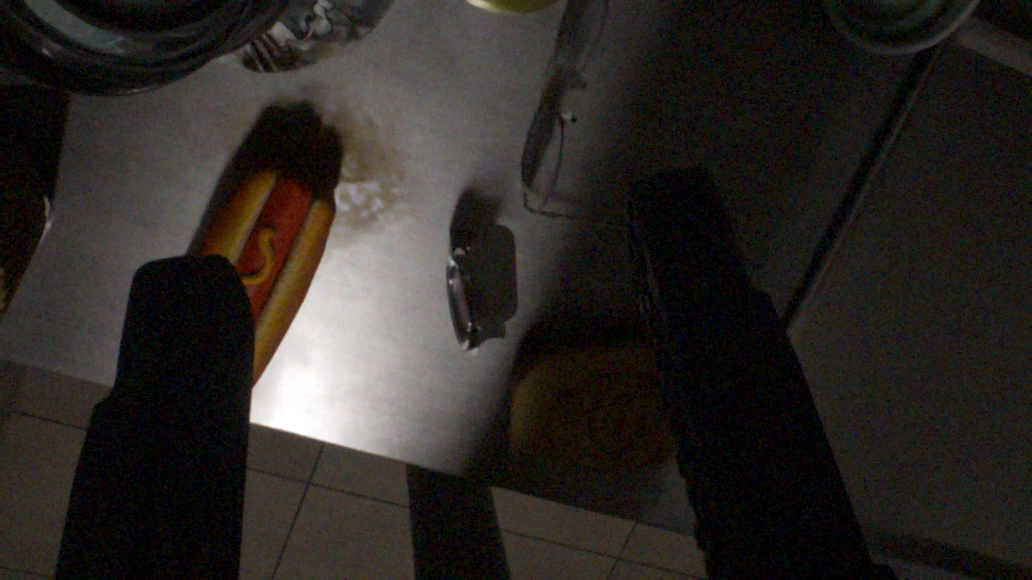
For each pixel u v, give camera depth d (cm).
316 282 49.6
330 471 155.5
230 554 10.1
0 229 36.4
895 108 51.0
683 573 175.9
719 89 49.0
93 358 49.3
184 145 45.8
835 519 8.1
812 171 51.6
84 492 9.2
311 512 157.9
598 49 47.2
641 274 10.6
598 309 52.8
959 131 51.7
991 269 55.4
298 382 51.6
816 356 55.8
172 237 47.5
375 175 47.8
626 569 173.2
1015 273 55.8
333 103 46.2
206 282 10.9
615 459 50.3
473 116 47.5
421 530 87.8
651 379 51.3
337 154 47.1
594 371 50.6
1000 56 50.2
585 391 50.4
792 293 54.4
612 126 48.9
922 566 61.8
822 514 8.1
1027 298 56.6
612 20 46.8
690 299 9.8
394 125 47.1
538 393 50.6
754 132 50.2
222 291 11.2
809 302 52.7
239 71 44.9
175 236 47.5
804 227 52.9
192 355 10.2
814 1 48.0
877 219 53.0
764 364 9.1
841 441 58.5
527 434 51.4
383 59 45.8
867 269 54.1
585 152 49.2
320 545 160.7
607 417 50.4
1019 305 56.7
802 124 50.5
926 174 52.4
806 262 53.8
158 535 8.9
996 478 61.7
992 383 58.7
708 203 10.5
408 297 50.7
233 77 45.0
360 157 47.4
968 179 52.9
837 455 58.9
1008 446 60.8
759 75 49.1
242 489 10.8
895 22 47.8
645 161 49.9
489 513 89.7
